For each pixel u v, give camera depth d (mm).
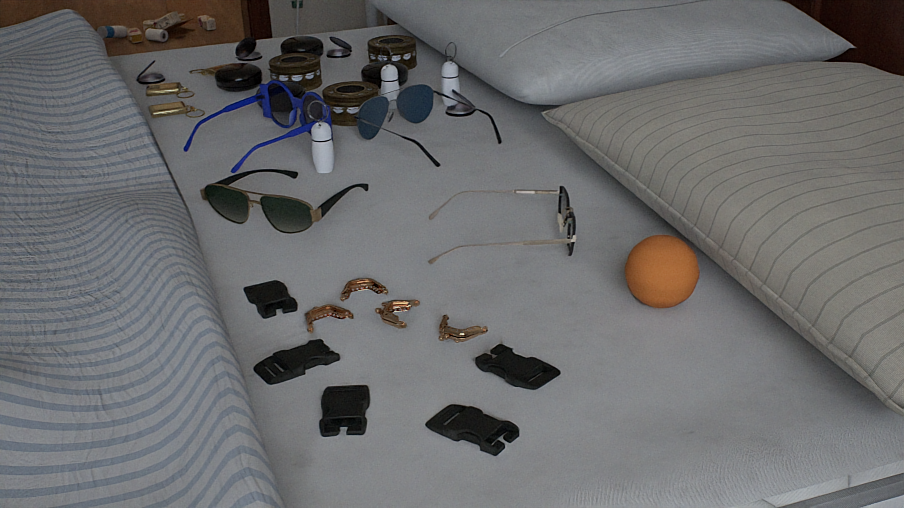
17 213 1133
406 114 1386
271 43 1783
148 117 1460
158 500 693
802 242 838
